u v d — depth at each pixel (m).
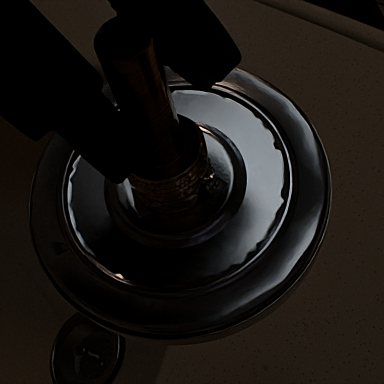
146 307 0.149
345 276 0.291
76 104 0.108
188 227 0.155
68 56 0.103
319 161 0.160
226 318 0.146
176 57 0.122
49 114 0.106
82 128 0.113
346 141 0.325
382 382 0.258
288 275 0.148
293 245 0.151
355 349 0.271
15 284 0.660
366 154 0.315
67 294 0.154
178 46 0.116
